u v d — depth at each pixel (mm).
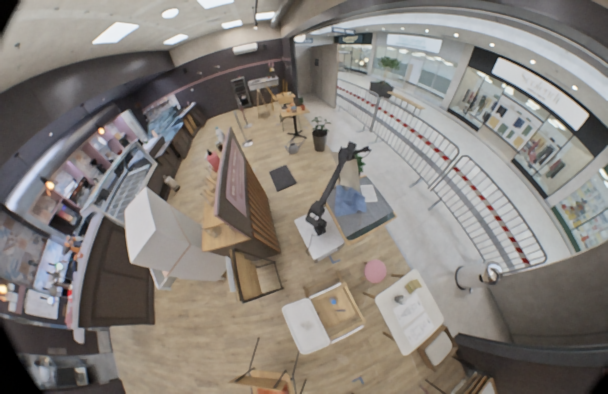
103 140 1122
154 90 2605
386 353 754
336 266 1515
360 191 1357
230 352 726
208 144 3332
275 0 1504
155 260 518
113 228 698
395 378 506
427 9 463
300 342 563
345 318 797
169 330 660
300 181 2387
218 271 1192
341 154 810
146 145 1858
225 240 862
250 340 877
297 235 1786
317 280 1409
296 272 1471
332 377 622
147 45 1018
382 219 1155
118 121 1601
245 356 730
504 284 649
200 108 4196
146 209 603
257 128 3676
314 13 1395
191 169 2673
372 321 1045
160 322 679
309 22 1652
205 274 1010
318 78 4674
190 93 3559
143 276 897
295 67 3677
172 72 2627
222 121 4307
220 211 590
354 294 1280
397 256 1531
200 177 2491
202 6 906
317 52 3886
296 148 2813
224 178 756
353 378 594
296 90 4336
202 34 2197
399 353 721
